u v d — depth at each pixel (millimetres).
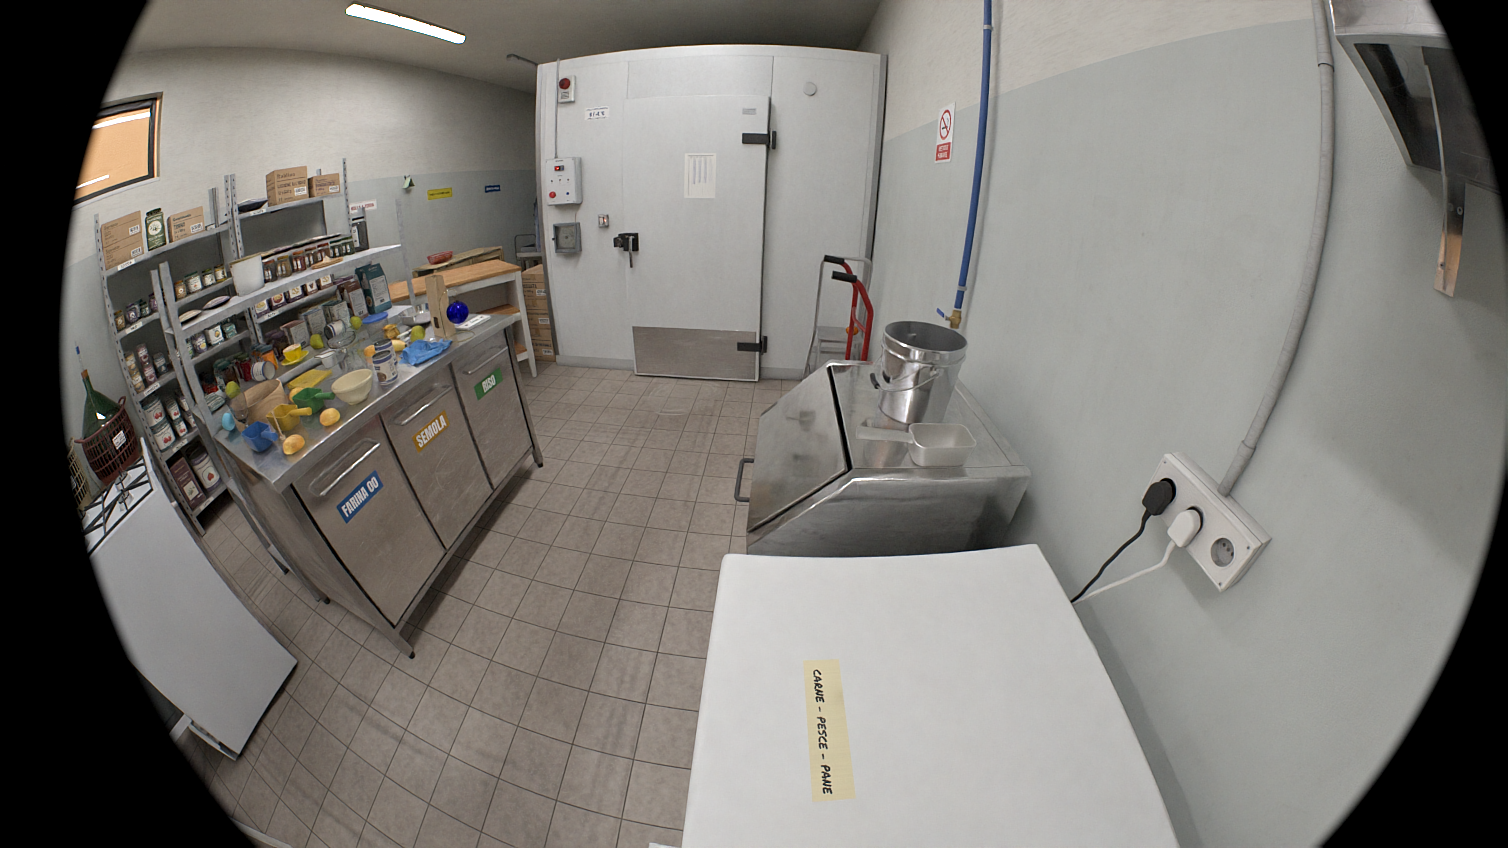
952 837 215
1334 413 178
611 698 933
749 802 273
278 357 866
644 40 3231
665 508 1801
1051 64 705
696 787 284
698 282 2754
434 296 1284
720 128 2354
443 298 1322
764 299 2896
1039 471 810
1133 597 452
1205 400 391
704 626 1250
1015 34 827
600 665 1036
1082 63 598
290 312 1666
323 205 1838
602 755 745
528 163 4968
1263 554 241
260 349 743
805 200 2624
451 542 1174
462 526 1258
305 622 656
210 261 841
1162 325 486
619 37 3068
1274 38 171
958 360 822
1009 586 562
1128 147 525
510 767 613
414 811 325
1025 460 874
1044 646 445
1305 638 131
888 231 2349
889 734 355
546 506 1692
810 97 2352
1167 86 398
